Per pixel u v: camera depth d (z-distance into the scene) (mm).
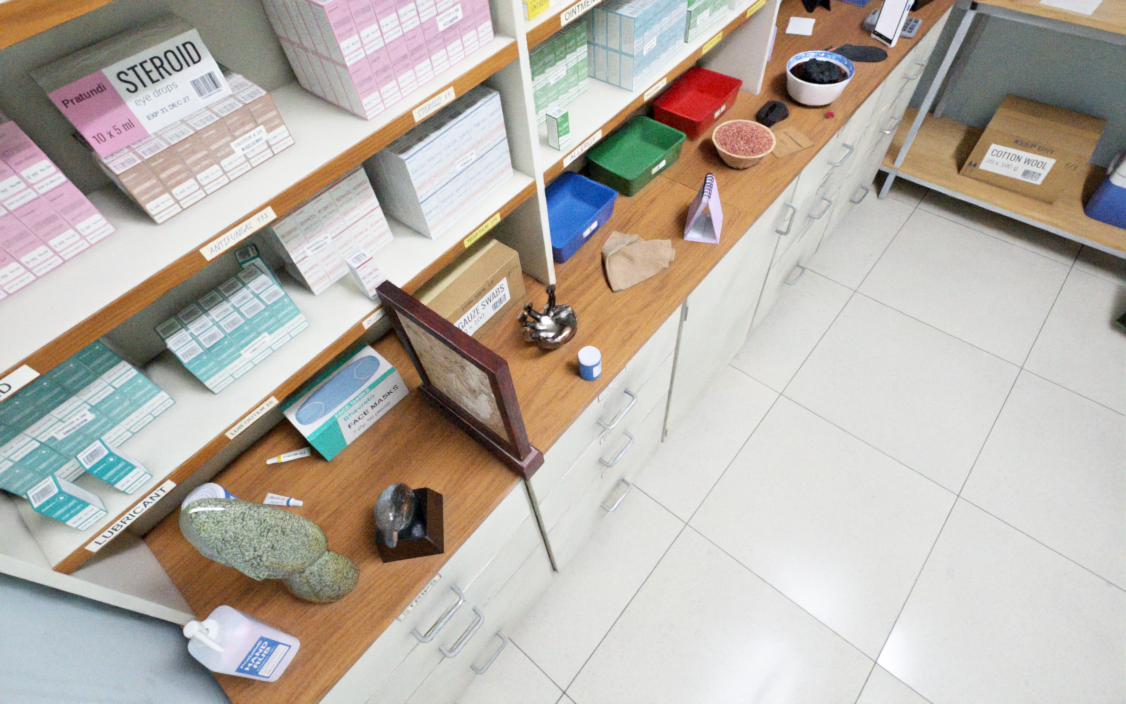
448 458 1019
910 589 1641
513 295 1183
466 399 940
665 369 1410
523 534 1207
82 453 665
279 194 645
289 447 1058
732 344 1892
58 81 545
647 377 1325
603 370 1099
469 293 1065
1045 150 2096
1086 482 1772
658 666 1581
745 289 1635
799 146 1426
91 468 654
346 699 932
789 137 1449
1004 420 1909
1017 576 1637
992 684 1496
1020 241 2344
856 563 1692
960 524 1731
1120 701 1454
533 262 1205
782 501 1814
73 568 684
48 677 597
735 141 1345
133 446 752
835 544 1727
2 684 539
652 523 1808
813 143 1428
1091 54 2140
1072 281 2209
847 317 2198
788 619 1622
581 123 1080
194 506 626
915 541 1714
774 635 1602
